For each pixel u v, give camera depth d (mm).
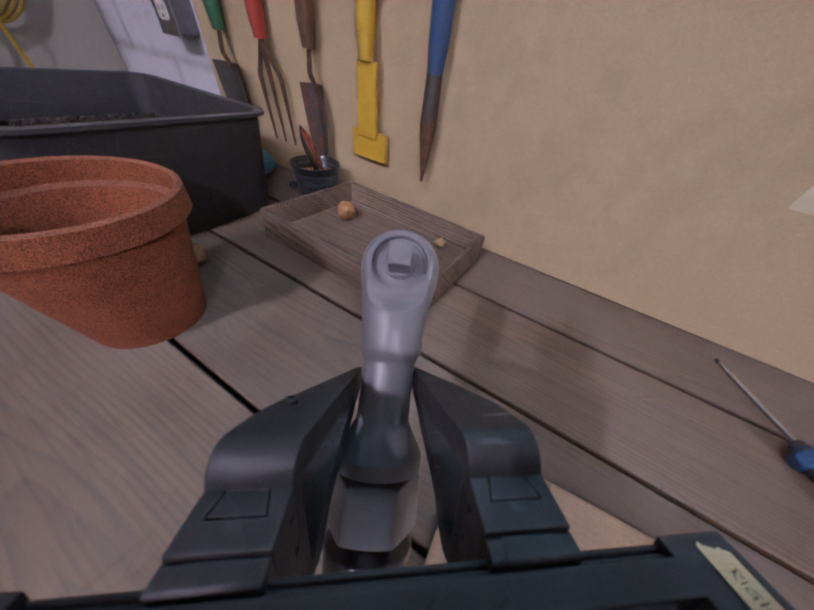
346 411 115
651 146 307
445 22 321
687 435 273
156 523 175
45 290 188
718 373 342
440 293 373
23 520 169
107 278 201
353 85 450
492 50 334
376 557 102
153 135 316
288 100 535
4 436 198
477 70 352
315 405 85
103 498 181
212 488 59
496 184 418
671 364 343
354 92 456
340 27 411
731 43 245
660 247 354
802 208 275
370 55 389
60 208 245
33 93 415
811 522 228
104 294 207
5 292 189
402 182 502
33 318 271
